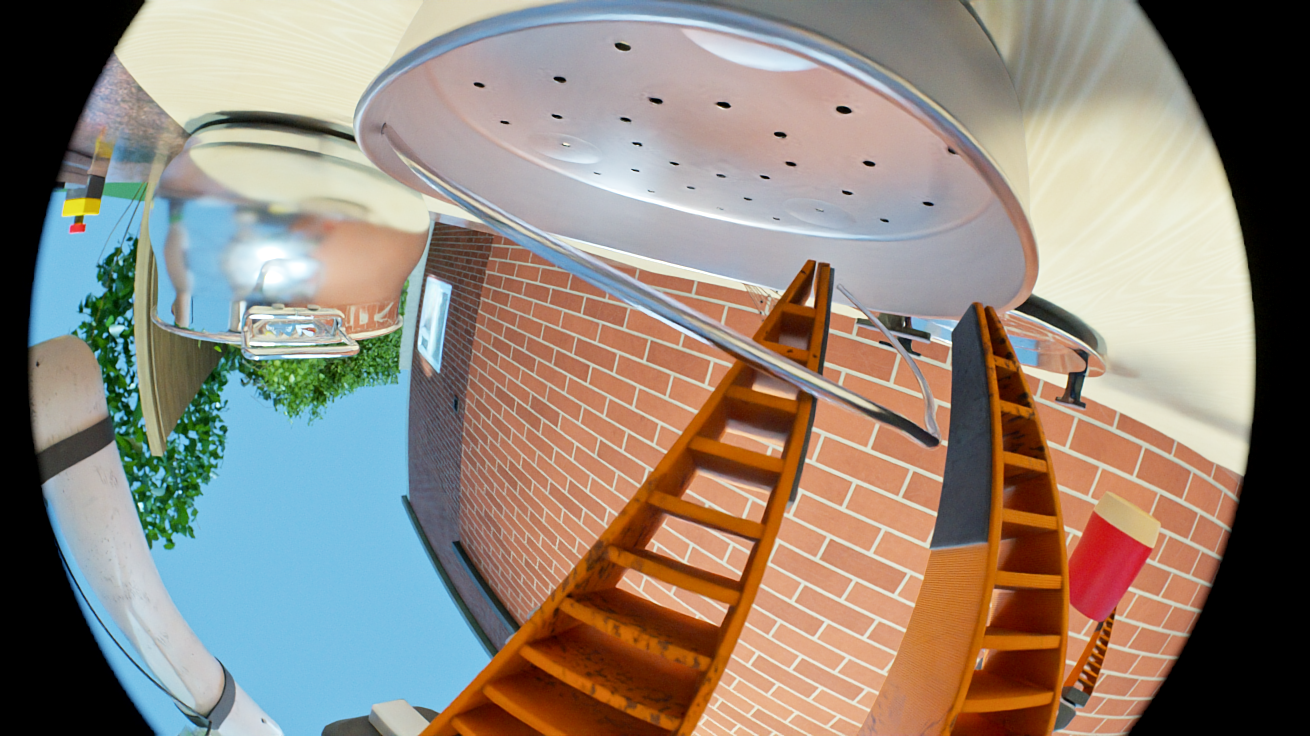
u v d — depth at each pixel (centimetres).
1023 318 12.8
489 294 184.1
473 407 194.1
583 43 7.1
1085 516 31.7
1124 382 13.8
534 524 152.0
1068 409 38.4
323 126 12.9
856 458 70.6
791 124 9.0
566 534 136.4
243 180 9.4
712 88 8.3
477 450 191.0
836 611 68.4
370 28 5.7
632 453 114.0
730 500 91.0
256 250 11.3
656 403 108.4
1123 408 21.8
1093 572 10.4
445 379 375.1
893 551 62.1
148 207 41.6
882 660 57.5
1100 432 32.0
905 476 62.7
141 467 117.1
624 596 5.3
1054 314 13.0
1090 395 27.8
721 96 8.6
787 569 78.7
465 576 361.3
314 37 5.2
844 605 67.4
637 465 112.5
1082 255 6.5
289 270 13.5
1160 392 8.9
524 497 157.1
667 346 106.3
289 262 13.2
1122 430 27.7
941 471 57.4
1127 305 6.2
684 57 7.1
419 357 455.5
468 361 329.5
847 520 70.4
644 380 111.6
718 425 5.8
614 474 119.0
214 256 9.6
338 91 9.3
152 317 8.5
